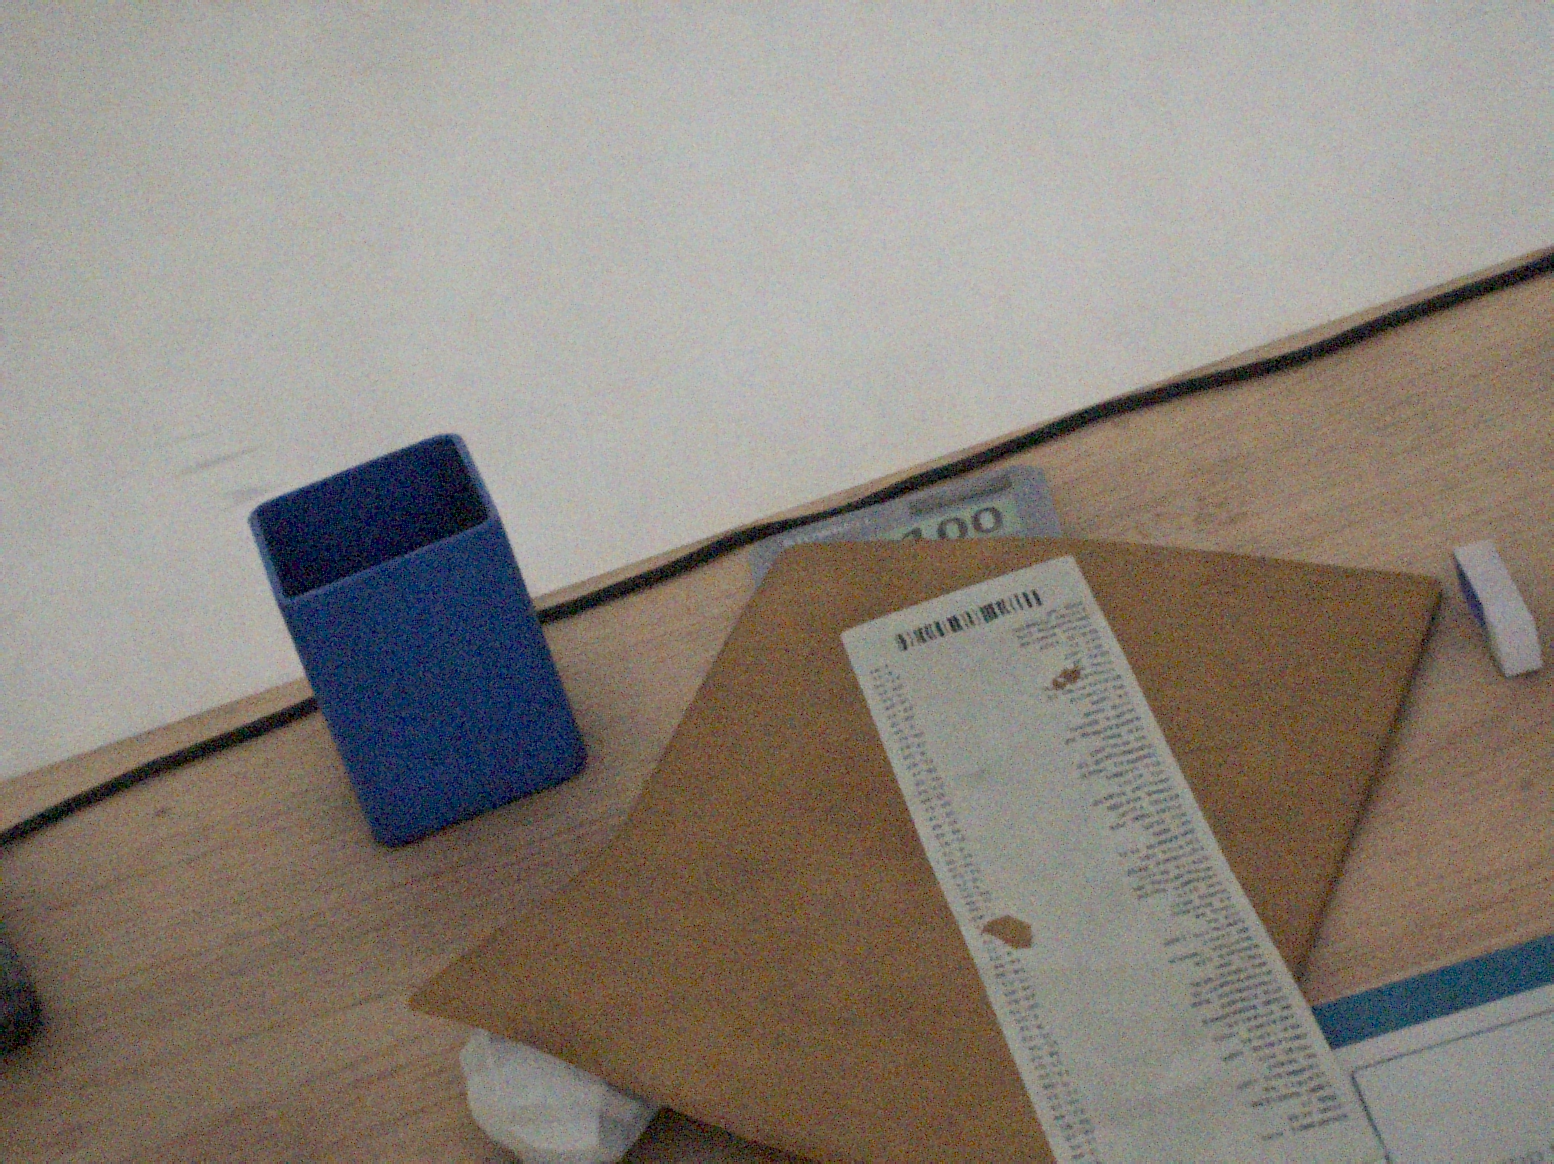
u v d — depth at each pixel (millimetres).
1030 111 1178
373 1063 1021
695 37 1144
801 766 1054
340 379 1177
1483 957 923
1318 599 1069
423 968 1053
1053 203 1196
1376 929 947
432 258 1163
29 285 1141
